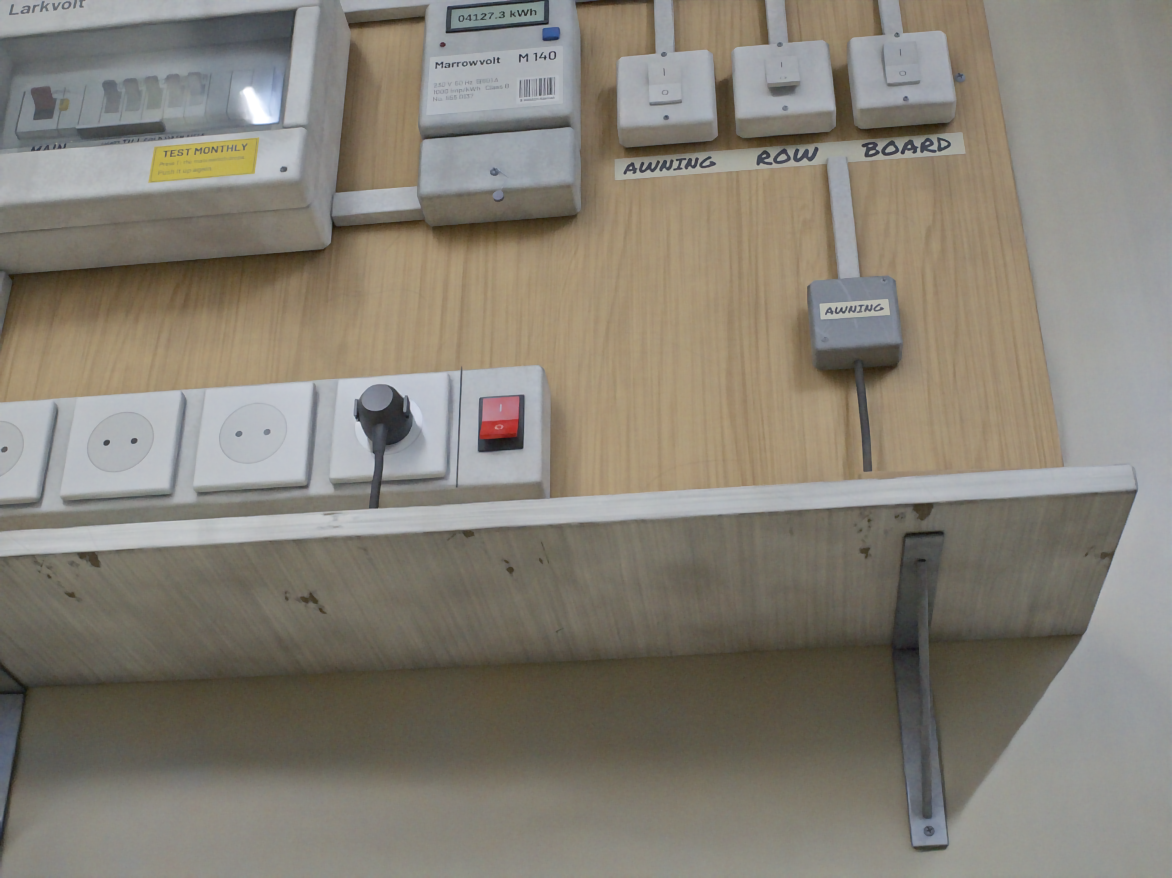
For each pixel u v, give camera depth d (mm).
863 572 1007
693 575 1009
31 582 1013
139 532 981
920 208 1263
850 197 1262
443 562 991
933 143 1292
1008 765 1058
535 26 1328
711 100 1304
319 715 1131
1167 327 1206
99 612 1052
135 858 1095
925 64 1295
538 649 1108
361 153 1356
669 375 1214
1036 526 954
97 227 1279
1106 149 1293
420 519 963
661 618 1065
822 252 1253
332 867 1076
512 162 1275
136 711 1149
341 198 1314
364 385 1179
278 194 1243
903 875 1031
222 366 1265
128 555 981
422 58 1333
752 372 1207
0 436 1194
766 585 1022
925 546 967
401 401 1135
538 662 1128
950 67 1296
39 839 1109
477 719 1116
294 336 1271
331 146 1327
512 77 1303
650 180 1307
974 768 1059
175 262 1322
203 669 1136
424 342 1254
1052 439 1151
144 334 1290
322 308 1282
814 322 1186
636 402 1205
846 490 940
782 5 1368
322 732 1125
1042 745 1062
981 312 1209
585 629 1079
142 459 1170
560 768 1092
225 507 1162
